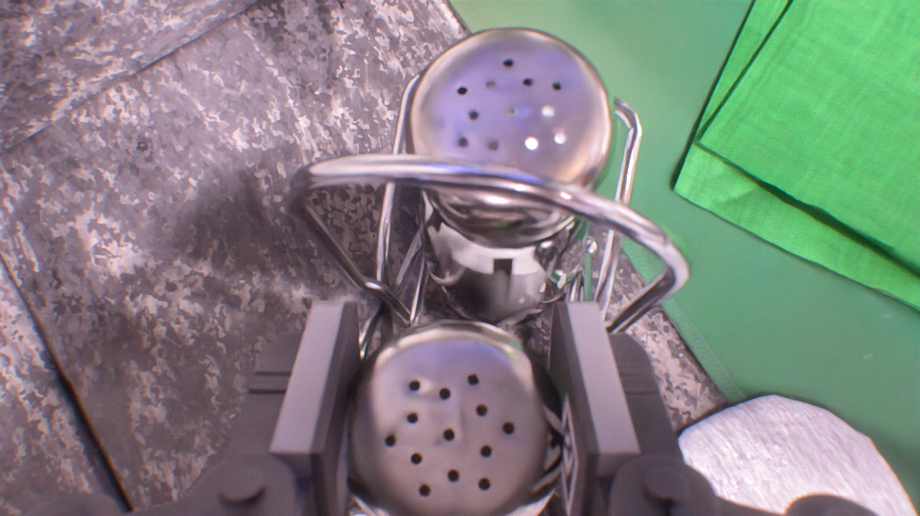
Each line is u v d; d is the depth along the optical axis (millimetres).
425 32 261
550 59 123
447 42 260
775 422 222
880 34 248
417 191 250
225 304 244
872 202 235
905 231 231
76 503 86
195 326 243
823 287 237
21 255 250
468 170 81
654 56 254
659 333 238
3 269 251
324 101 257
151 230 250
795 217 238
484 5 259
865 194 236
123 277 247
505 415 112
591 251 235
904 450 226
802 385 231
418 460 151
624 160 168
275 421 106
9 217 253
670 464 93
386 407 113
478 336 117
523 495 111
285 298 244
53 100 247
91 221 252
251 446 102
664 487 87
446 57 124
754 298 237
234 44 263
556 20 257
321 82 259
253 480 88
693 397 234
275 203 251
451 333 117
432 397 113
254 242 248
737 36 254
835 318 235
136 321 244
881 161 239
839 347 233
